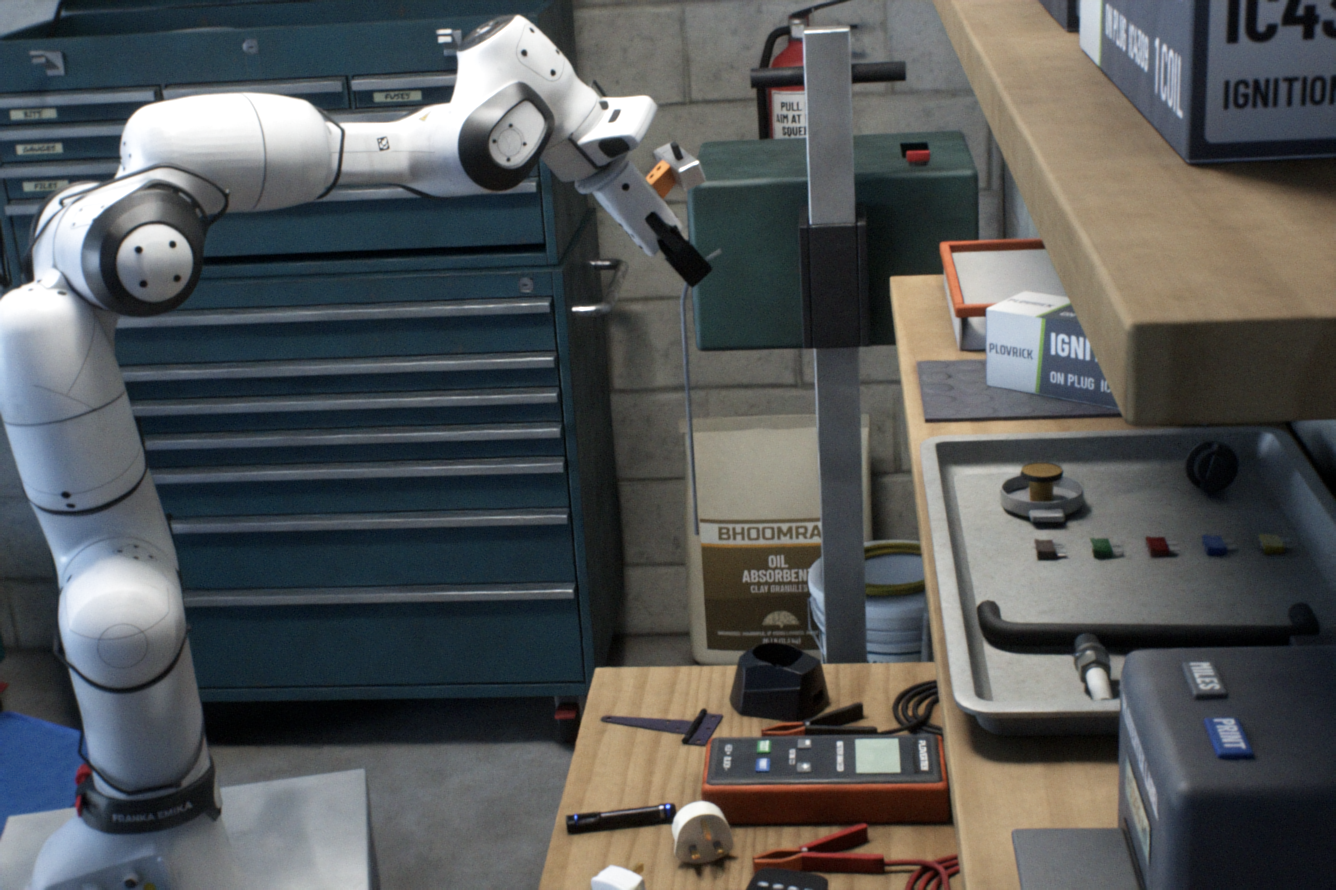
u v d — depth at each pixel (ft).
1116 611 3.565
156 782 5.753
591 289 11.994
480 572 11.516
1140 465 4.271
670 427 13.009
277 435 11.265
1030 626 3.424
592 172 6.321
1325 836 2.303
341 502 11.433
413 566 11.540
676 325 12.753
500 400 11.025
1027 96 1.715
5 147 10.940
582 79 12.231
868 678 6.418
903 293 5.847
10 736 10.497
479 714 12.615
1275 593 3.597
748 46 12.066
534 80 6.083
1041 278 5.514
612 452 12.815
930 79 12.041
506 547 11.443
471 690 11.804
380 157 6.185
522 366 10.941
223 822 6.488
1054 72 1.836
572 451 11.189
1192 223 1.218
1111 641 3.394
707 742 5.808
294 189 5.621
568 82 6.161
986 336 4.852
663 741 6.086
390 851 11.041
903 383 5.002
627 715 6.271
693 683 6.463
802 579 12.613
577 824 5.569
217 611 11.764
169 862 5.788
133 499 5.641
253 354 11.149
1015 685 3.305
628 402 12.972
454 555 11.491
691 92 12.199
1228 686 2.551
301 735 12.487
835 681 6.412
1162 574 3.712
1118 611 3.564
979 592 3.685
